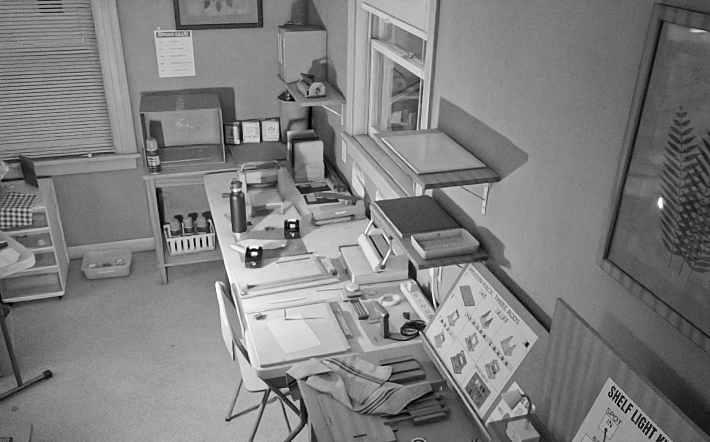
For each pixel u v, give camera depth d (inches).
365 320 98.85
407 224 89.55
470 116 84.19
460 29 83.96
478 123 82.33
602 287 62.33
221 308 97.94
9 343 120.60
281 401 113.04
